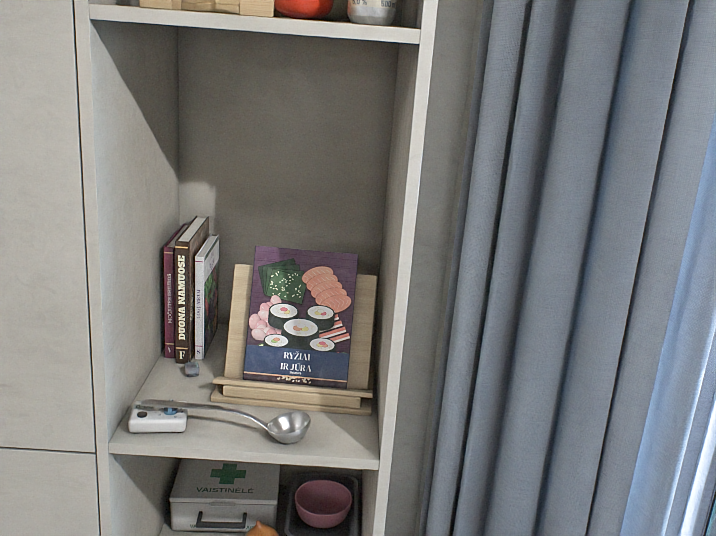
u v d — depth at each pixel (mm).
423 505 1698
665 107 1197
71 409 1104
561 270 1321
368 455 1144
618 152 1242
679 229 1234
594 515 1450
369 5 962
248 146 1455
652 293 1282
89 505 1160
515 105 1423
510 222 1355
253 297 1300
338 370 1290
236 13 1063
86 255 1031
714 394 1536
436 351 1732
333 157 1462
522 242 1448
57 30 927
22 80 947
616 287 1292
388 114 1434
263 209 1497
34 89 951
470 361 1491
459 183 1597
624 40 1328
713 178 1210
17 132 969
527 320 1391
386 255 1327
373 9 963
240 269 1322
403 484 1853
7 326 1059
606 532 1433
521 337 1419
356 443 1174
